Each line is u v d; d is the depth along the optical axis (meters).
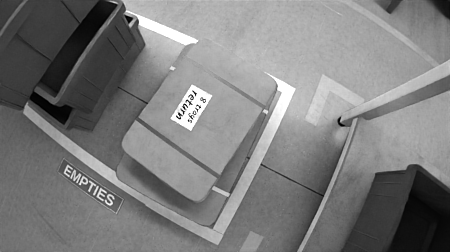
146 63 0.958
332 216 0.664
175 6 1.029
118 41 0.663
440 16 1.142
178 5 1.031
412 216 0.657
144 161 0.598
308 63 0.985
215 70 0.661
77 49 0.747
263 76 0.662
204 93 0.644
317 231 0.653
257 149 0.891
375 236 0.527
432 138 0.931
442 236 0.603
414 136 0.929
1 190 0.799
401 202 0.488
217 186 0.688
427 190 0.567
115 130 0.890
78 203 0.817
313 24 1.035
